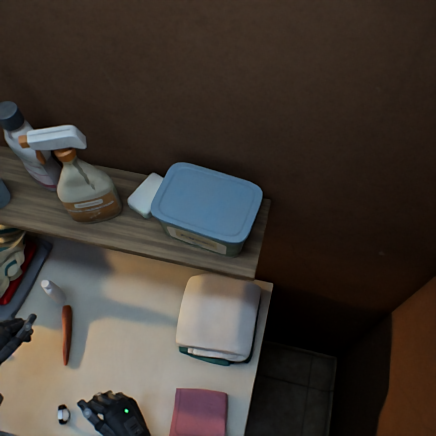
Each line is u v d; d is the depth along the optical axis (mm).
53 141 704
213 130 787
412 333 1142
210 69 661
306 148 768
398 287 1187
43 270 1389
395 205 854
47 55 721
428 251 979
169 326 1298
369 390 1418
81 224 923
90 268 1389
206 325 1221
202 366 1242
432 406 937
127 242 901
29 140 693
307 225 1009
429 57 553
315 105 673
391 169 762
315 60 600
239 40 601
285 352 2107
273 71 634
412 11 506
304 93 657
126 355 1261
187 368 1241
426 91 600
